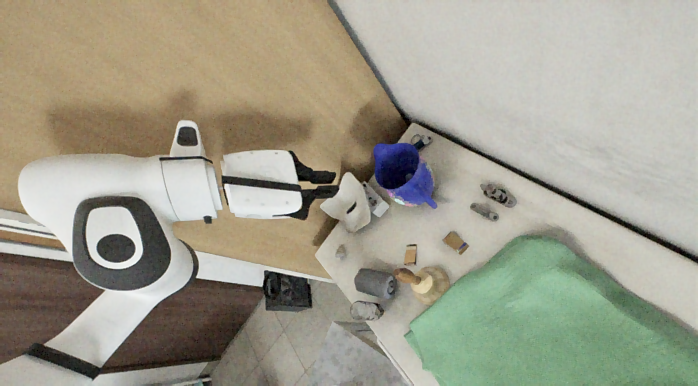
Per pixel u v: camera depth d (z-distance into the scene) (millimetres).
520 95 324
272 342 2111
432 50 368
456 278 504
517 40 260
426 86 469
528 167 464
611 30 197
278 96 472
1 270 1162
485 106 396
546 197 446
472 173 525
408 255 566
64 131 351
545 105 309
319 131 561
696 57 176
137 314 377
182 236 535
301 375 1873
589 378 361
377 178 510
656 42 184
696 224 305
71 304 1420
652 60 195
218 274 1855
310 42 448
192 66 382
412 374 518
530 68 278
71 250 278
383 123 644
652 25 178
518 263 397
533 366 397
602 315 359
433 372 483
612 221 393
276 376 2013
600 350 359
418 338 499
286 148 543
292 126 521
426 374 502
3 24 278
